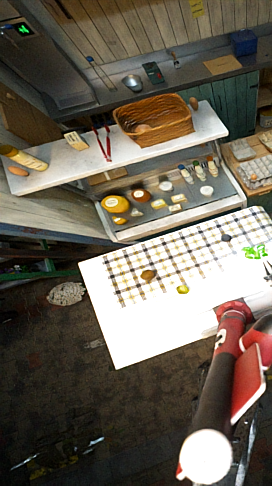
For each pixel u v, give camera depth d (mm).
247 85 1417
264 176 967
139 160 721
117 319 871
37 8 917
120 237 1090
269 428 1472
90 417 1507
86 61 1170
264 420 1485
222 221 986
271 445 1444
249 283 904
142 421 1495
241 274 915
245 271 919
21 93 1056
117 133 731
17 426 1499
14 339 1662
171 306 882
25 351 1637
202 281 909
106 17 1021
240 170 1033
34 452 1454
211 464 222
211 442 228
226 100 1484
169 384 1558
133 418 1501
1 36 844
